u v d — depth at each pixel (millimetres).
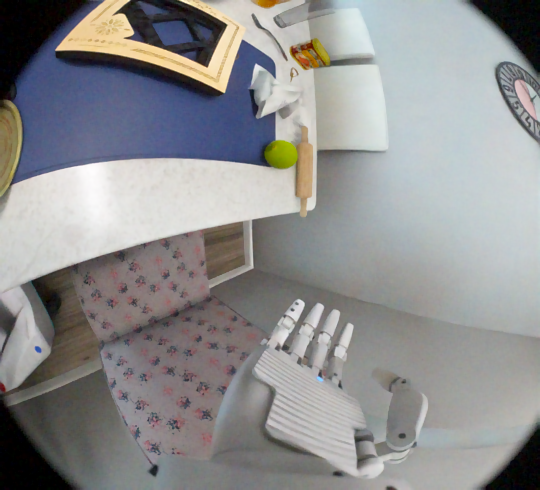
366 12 303
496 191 364
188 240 530
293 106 296
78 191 101
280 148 281
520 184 243
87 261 277
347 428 50
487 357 323
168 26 79
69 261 103
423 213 646
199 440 187
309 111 426
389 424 51
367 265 881
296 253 1136
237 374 75
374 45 438
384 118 544
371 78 489
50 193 71
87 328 503
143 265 413
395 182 691
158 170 177
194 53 139
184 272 535
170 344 396
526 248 273
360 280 924
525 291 279
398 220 730
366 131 599
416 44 294
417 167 604
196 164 219
